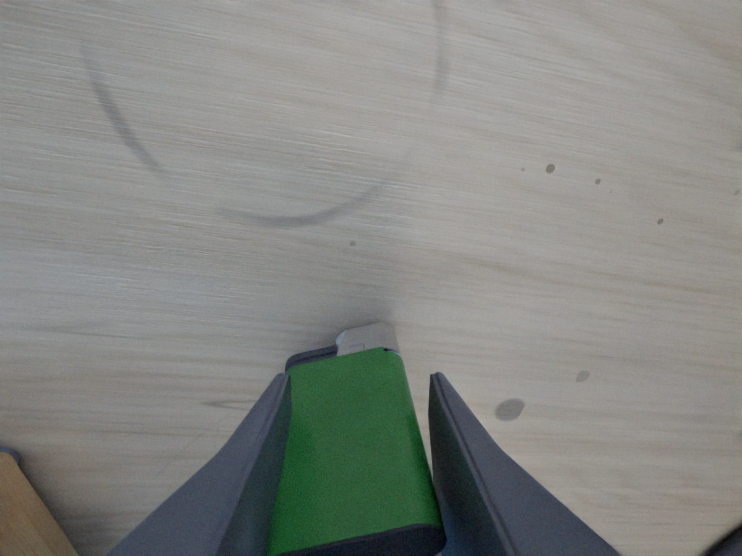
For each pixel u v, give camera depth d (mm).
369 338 118
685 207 117
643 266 125
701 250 125
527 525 56
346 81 93
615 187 112
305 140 98
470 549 67
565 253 120
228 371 129
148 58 87
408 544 73
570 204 113
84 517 155
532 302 128
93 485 147
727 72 100
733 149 110
